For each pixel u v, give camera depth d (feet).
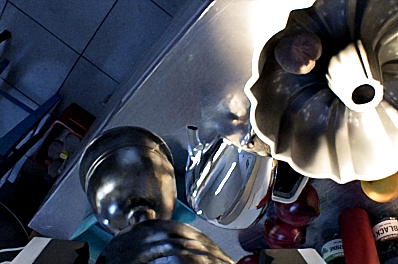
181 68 1.625
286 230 1.866
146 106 1.782
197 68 1.611
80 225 2.374
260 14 1.417
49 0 4.471
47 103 5.117
